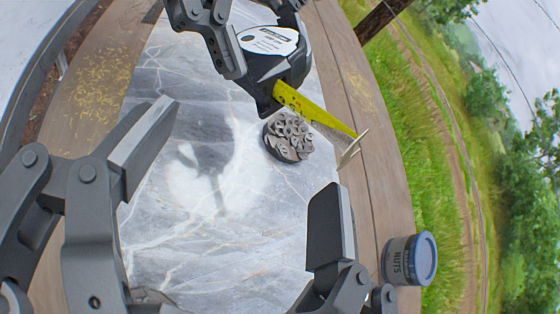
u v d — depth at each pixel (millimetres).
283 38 162
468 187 3463
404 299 283
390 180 370
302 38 160
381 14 744
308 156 288
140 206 170
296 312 64
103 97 185
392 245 288
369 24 804
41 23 122
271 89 147
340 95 387
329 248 77
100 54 195
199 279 171
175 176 197
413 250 246
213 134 234
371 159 361
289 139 264
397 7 687
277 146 249
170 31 256
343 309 53
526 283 13157
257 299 187
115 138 55
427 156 2503
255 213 223
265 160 254
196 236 186
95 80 183
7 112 92
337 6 629
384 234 311
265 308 186
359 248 275
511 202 4713
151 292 137
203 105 241
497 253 4194
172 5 109
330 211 88
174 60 243
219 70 142
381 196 339
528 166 4053
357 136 116
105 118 180
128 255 148
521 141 4714
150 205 176
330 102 362
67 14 153
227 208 211
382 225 316
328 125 127
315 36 439
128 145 52
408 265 241
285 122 268
